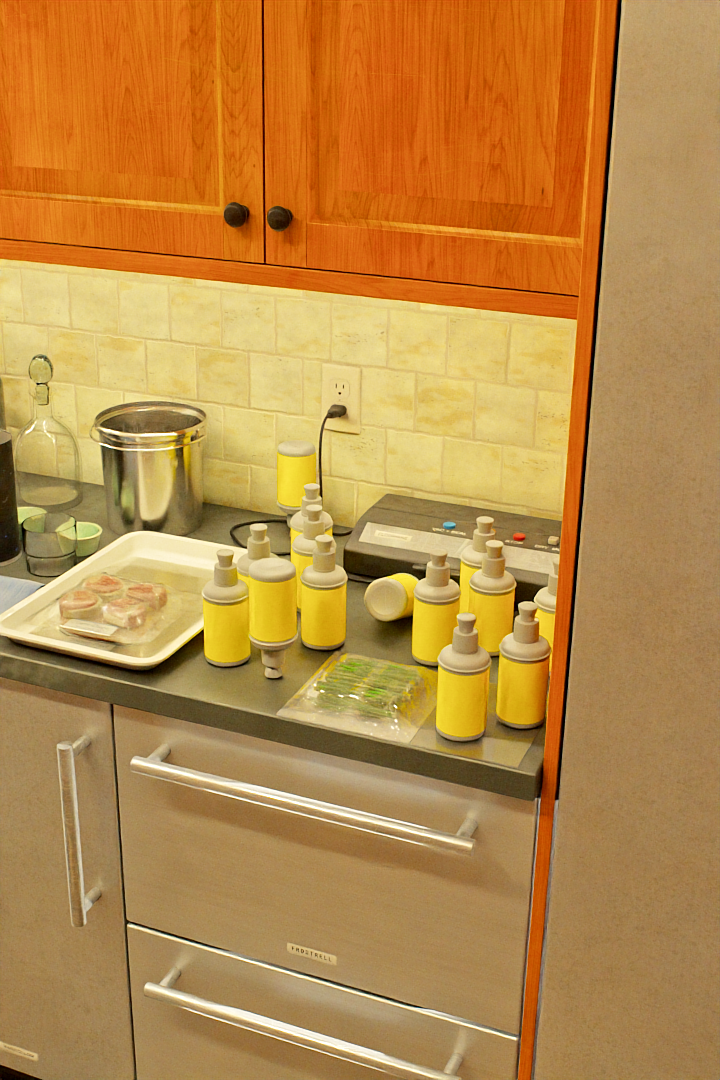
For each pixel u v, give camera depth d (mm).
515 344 2175
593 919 1753
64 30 1933
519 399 2204
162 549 2278
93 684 1905
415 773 1749
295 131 1853
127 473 2289
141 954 2090
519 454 2237
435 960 1874
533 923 1791
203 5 1847
